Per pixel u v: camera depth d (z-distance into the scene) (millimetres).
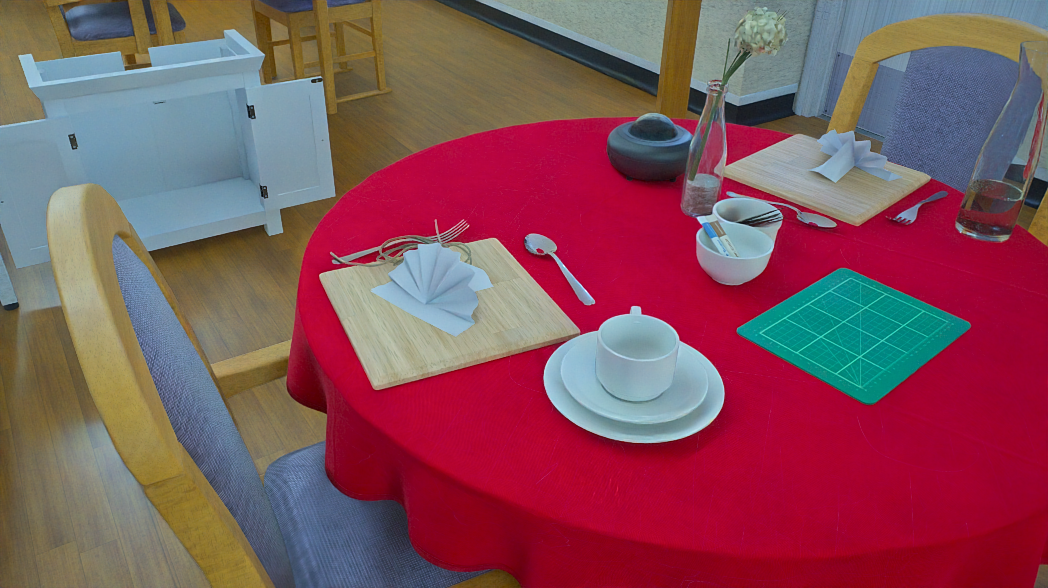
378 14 3748
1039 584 1582
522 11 4805
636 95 3992
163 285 961
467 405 845
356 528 1045
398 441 800
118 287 695
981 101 1382
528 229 1176
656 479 760
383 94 3935
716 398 839
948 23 1424
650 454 788
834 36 3588
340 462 878
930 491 754
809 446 802
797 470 774
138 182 2703
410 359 890
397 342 916
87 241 673
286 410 1973
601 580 728
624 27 4088
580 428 818
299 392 1014
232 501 794
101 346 601
